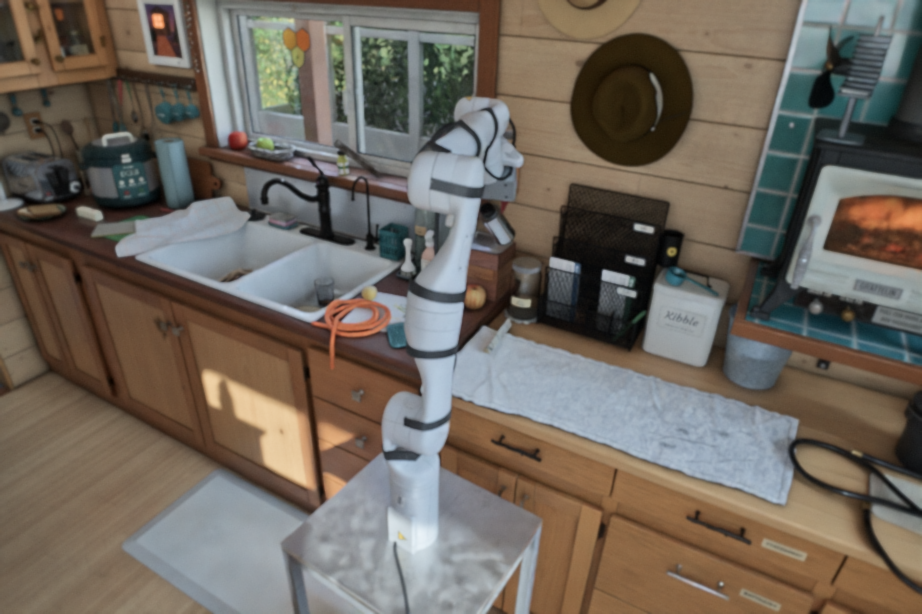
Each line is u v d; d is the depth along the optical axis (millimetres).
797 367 1673
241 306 1809
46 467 2398
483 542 1153
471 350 1687
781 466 1310
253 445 2210
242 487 2336
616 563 1488
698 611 1419
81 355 2659
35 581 1944
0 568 1979
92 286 2307
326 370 1779
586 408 1474
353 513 1206
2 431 2572
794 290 1252
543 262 1943
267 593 1936
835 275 1174
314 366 1801
